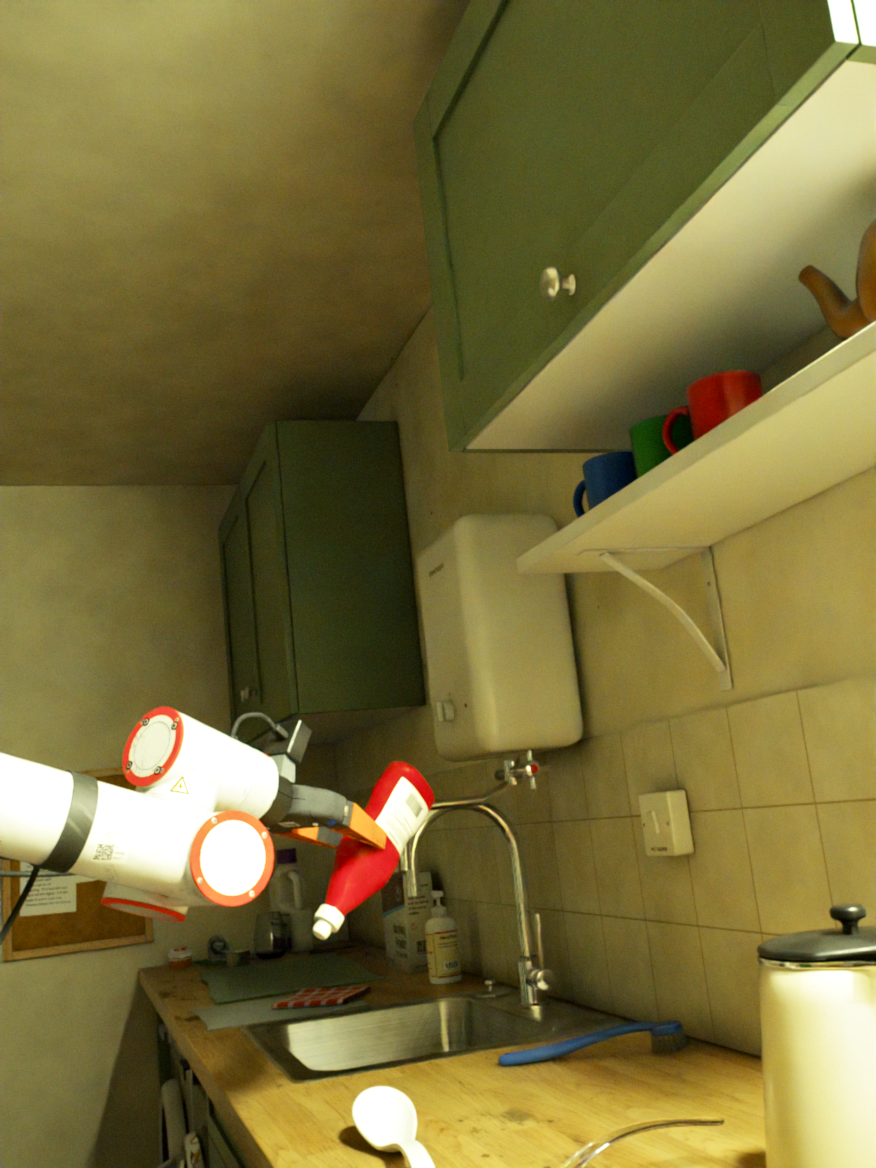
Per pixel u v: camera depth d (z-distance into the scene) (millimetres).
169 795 1075
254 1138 1293
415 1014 2098
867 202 992
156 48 1637
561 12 1189
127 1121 3176
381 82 1761
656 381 1364
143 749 1102
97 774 3328
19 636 3368
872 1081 717
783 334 1263
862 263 926
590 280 1129
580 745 1869
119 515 3534
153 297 2369
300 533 2670
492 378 1387
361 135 1890
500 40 1346
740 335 1252
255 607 3016
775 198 968
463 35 1439
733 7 898
